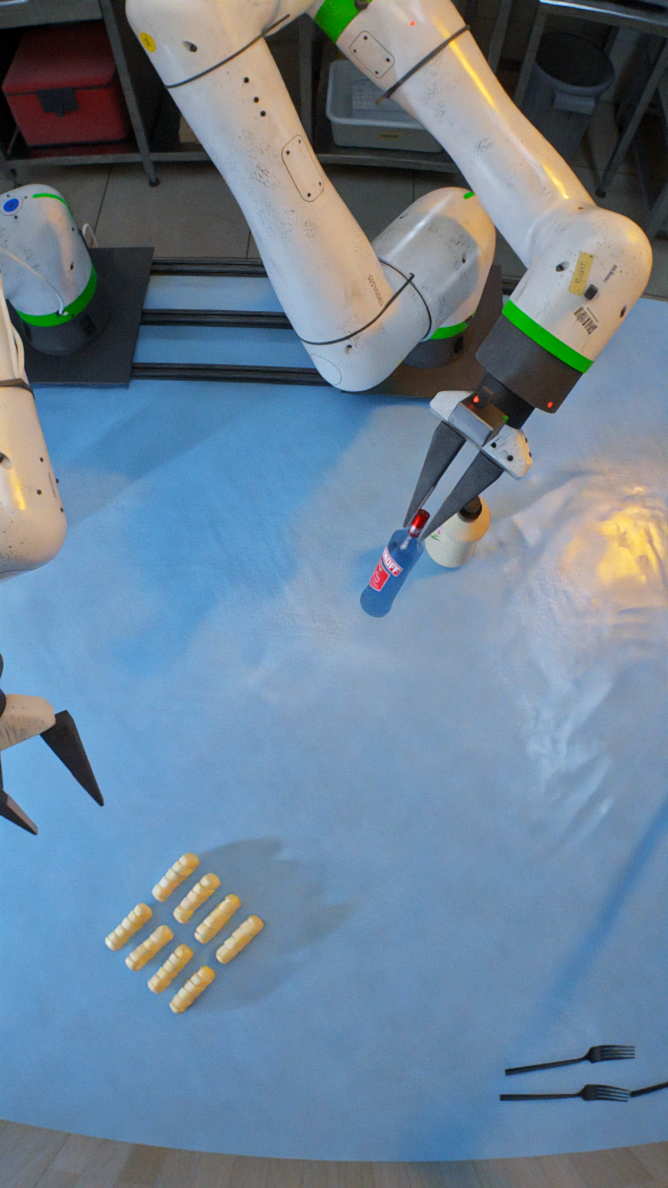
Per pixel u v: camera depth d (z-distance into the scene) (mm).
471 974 893
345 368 832
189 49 547
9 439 468
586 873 930
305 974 886
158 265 1099
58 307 955
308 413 1068
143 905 885
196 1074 846
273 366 1062
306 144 663
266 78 591
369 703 974
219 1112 834
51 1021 851
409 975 891
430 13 595
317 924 903
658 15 1523
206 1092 840
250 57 569
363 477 1048
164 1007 866
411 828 937
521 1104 850
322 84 2130
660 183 2282
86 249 967
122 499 1026
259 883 912
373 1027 872
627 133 1954
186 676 972
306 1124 835
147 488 1031
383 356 829
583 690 989
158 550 1011
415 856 929
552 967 898
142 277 1086
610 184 2179
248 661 980
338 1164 814
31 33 1853
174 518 1022
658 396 1103
